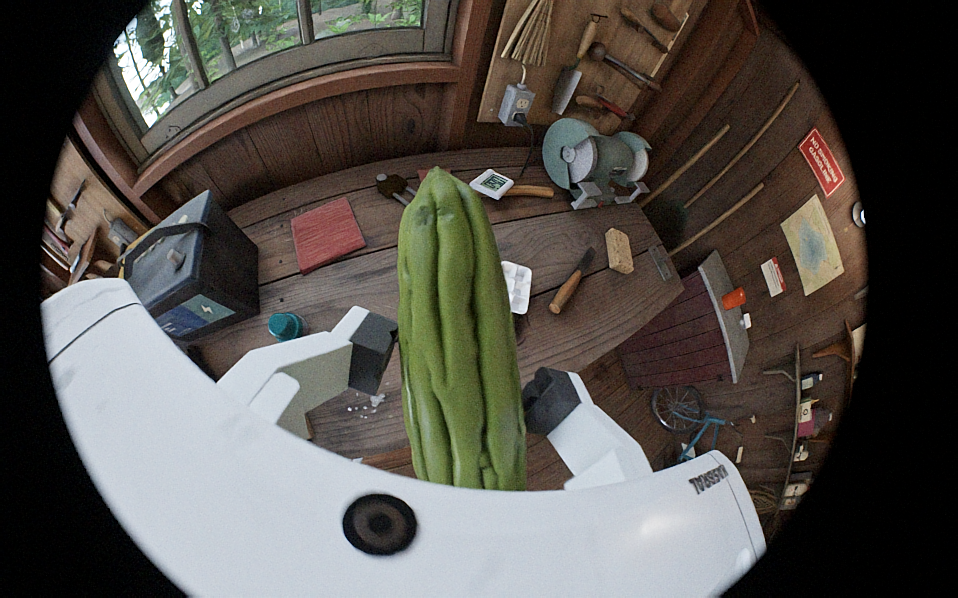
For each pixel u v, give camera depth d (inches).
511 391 2.13
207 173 14.43
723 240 29.26
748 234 22.19
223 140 12.91
